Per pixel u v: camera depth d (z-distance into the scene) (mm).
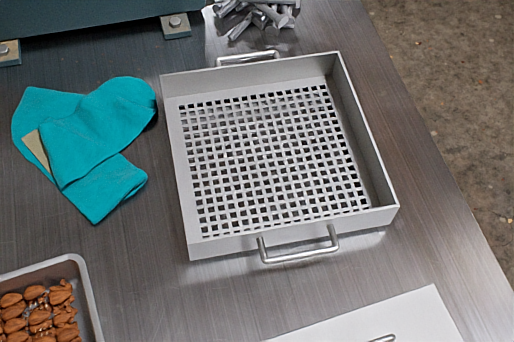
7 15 734
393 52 1834
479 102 1736
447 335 577
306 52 797
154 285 609
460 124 1688
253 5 843
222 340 581
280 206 666
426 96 1741
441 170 700
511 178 1594
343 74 715
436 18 1925
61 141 679
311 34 816
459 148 1642
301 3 849
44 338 549
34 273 566
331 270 625
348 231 641
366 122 667
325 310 601
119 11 778
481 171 1603
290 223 593
